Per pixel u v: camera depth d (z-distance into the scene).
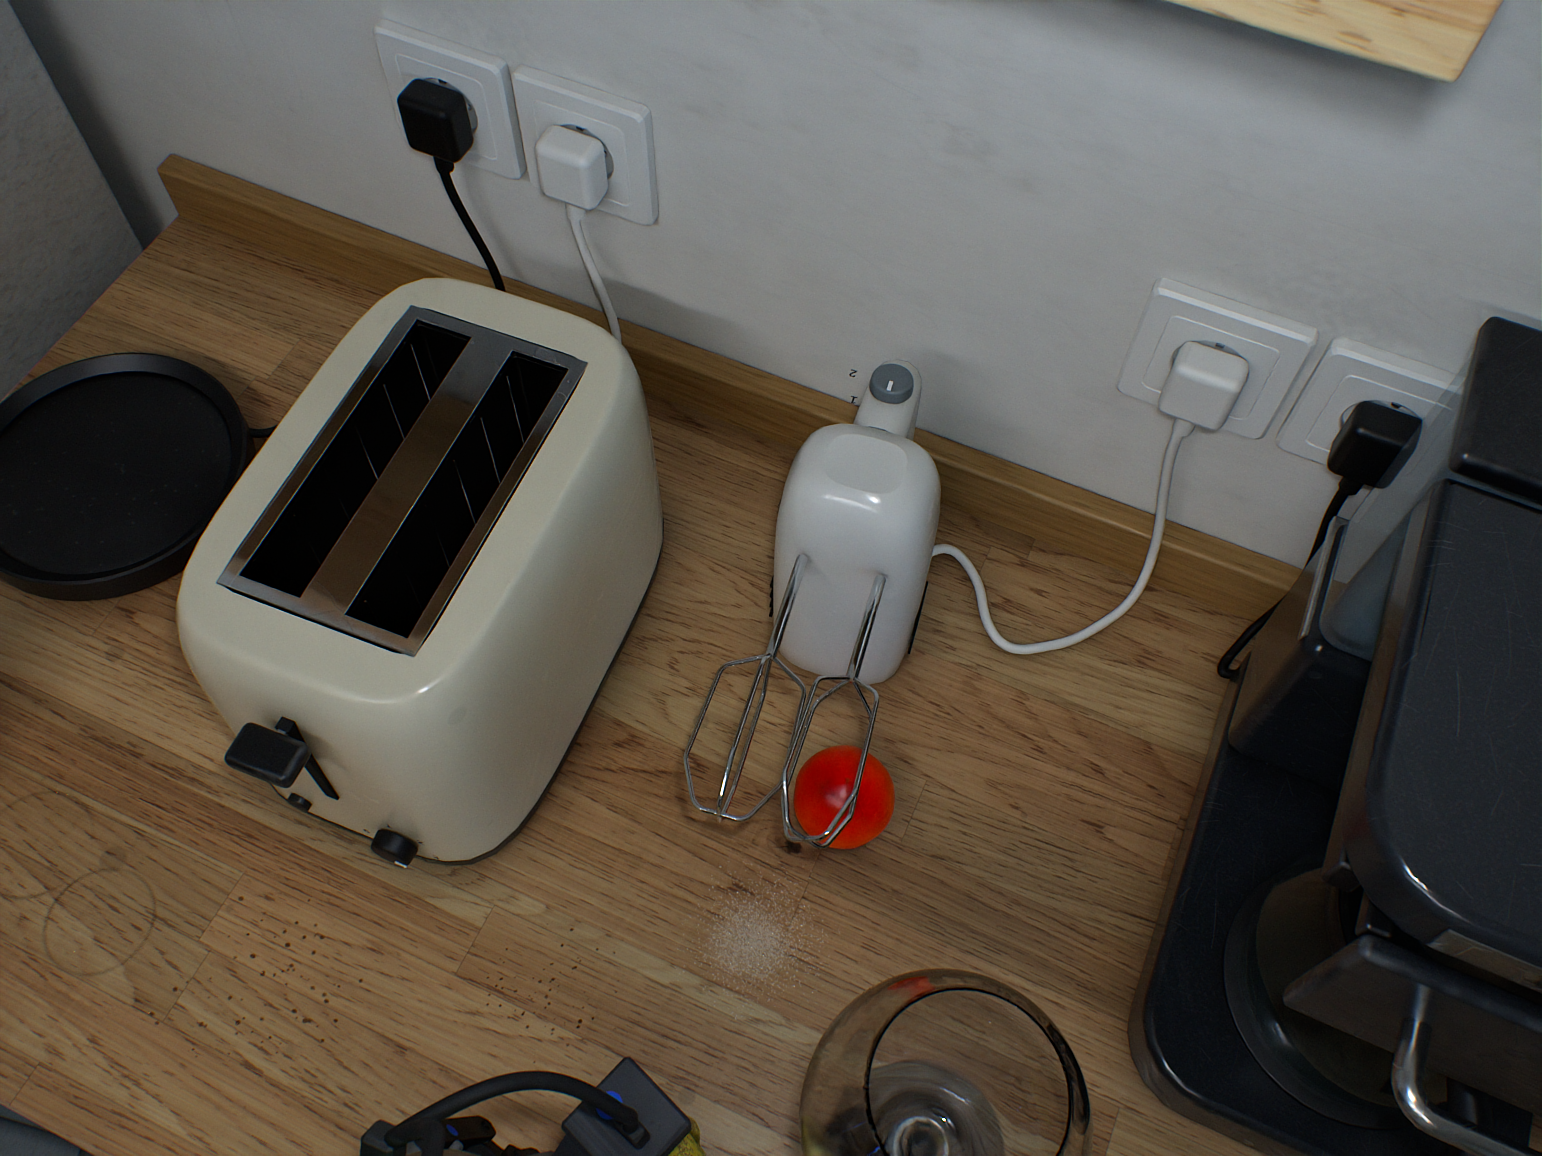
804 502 0.653
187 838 0.746
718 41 0.667
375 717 0.590
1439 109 0.538
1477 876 0.423
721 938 0.724
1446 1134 0.449
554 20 0.702
